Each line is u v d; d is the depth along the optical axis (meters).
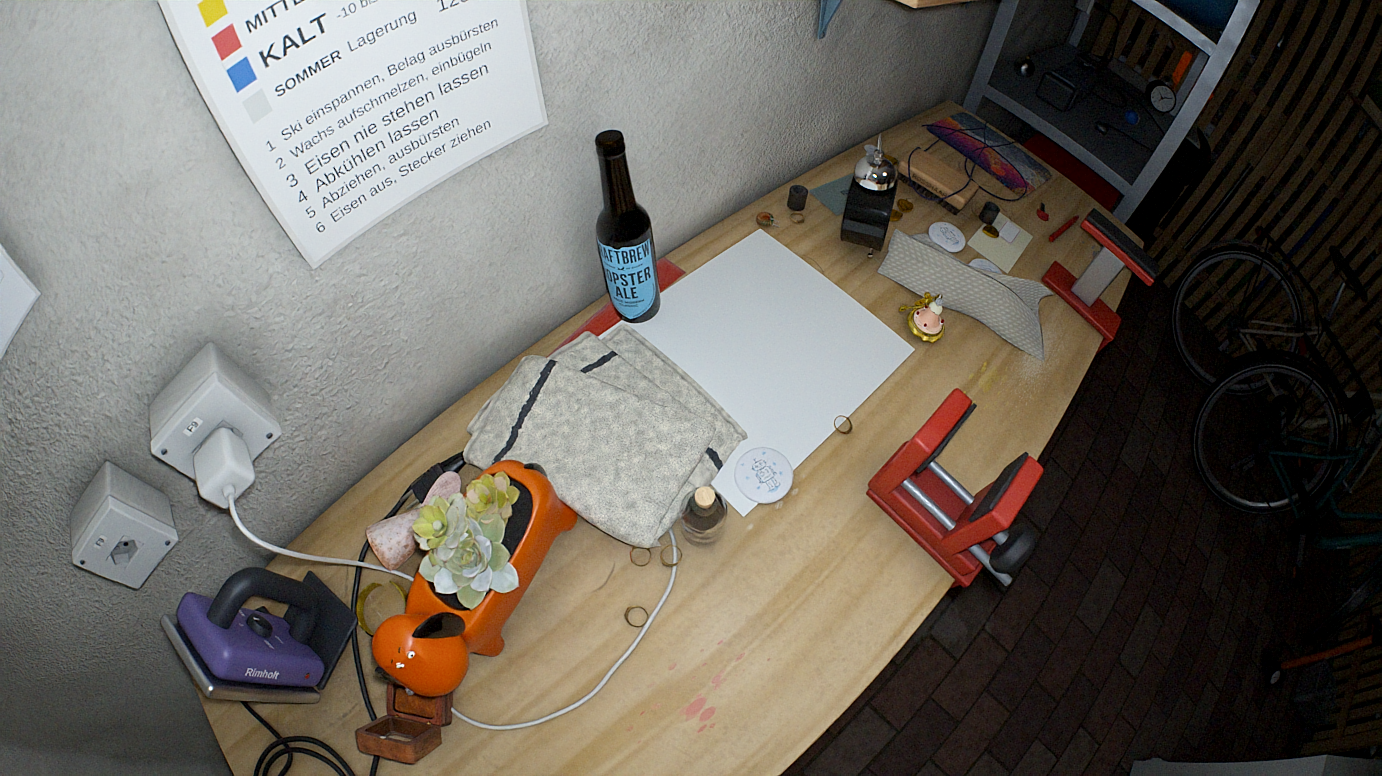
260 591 0.313
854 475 0.511
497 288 0.482
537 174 0.416
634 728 0.396
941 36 0.700
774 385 0.552
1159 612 1.237
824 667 0.426
